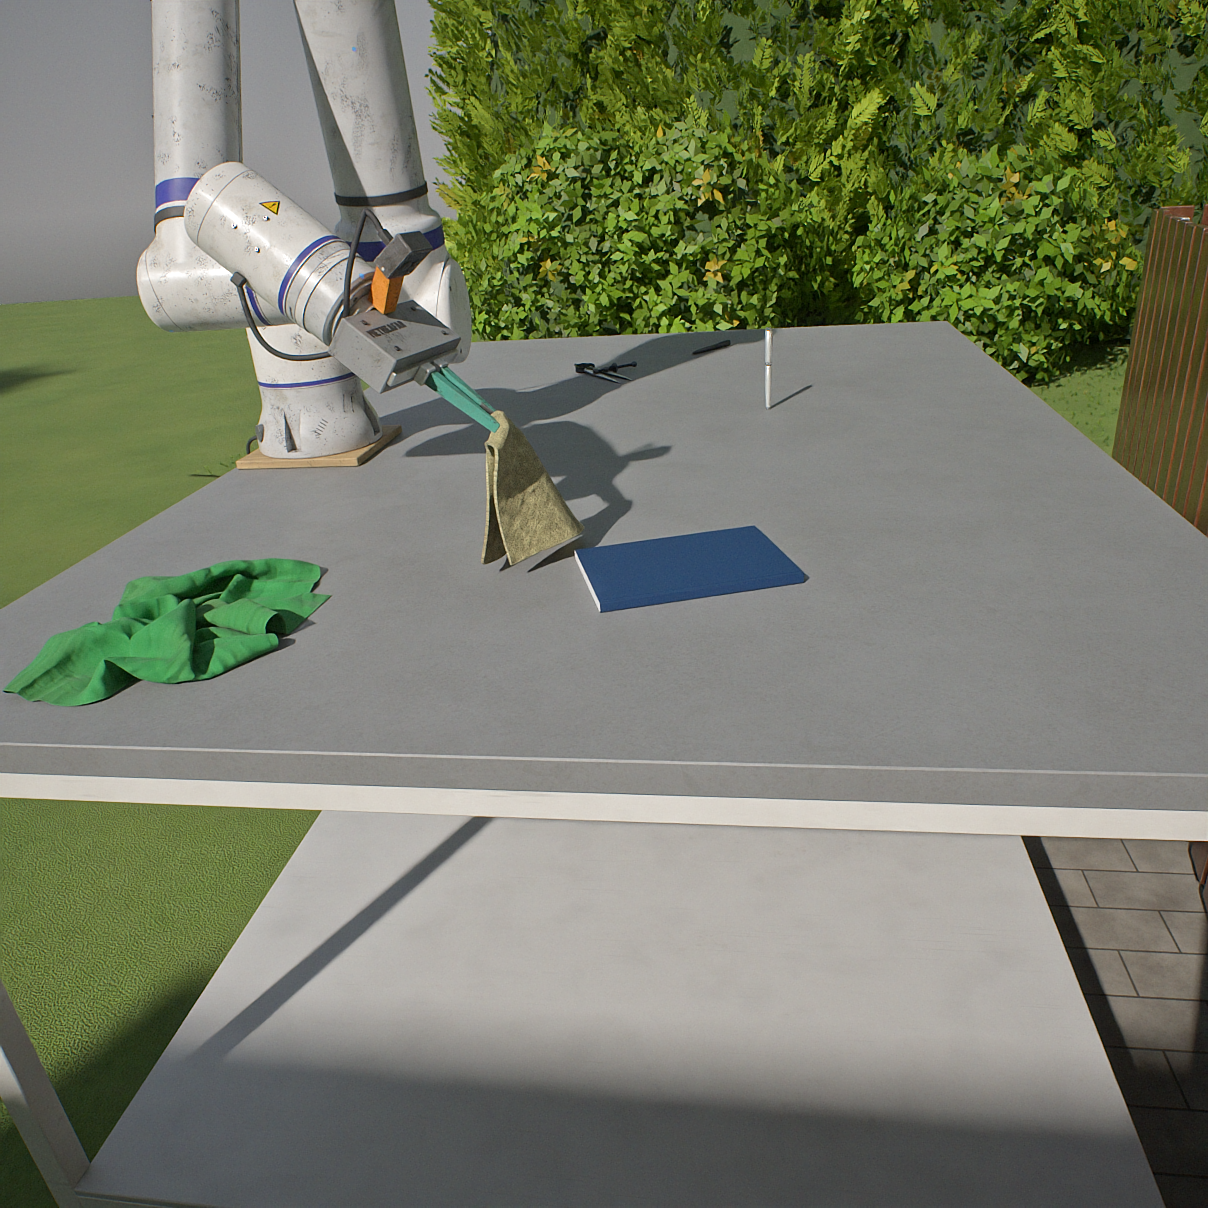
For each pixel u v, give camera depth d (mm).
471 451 1474
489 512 973
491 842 1577
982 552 975
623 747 692
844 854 1490
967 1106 1083
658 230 5085
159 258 1056
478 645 859
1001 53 5580
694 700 746
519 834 1591
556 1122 1101
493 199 5871
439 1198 1027
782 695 743
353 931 1409
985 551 977
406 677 813
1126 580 891
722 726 709
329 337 955
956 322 4851
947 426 1421
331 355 984
